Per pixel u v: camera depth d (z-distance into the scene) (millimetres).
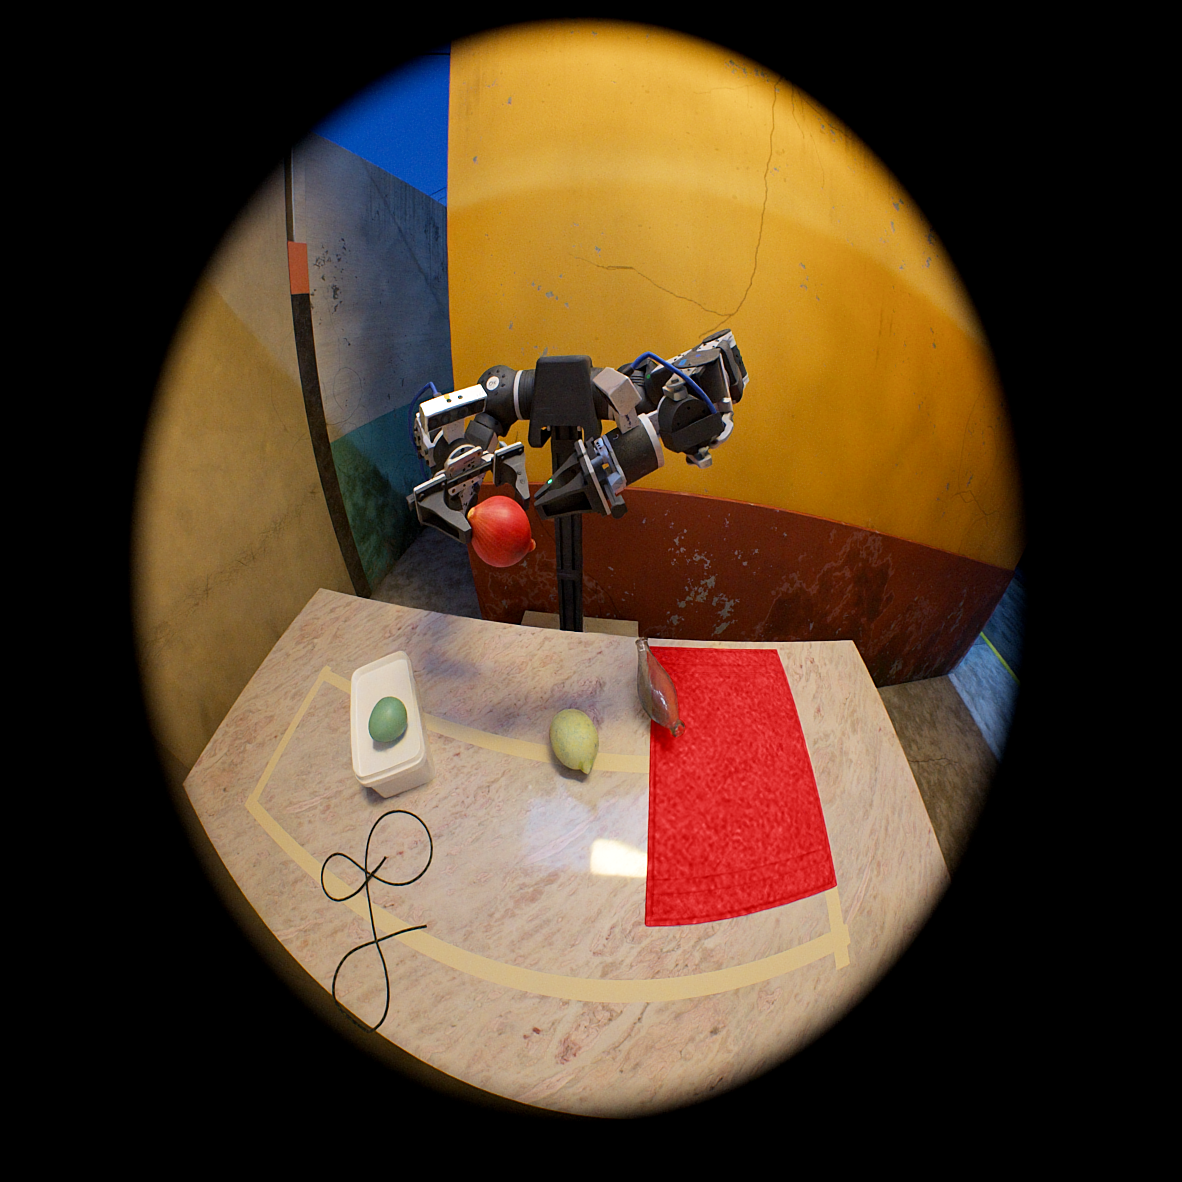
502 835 363
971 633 850
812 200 363
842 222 360
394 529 2262
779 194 391
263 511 965
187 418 435
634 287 646
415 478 2495
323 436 1347
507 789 421
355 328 1378
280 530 1101
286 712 438
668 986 191
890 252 334
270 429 928
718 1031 132
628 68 268
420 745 381
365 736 387
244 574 860
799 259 477
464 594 2019
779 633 1105
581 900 294
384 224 1246
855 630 1031
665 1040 138
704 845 334
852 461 723
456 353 791
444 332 2502
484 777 433
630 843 355
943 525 677
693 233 530
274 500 1035
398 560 2345
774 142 305
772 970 171
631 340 726
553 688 573
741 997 157
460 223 568
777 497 862
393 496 2204
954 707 869
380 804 361
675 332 692
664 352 727
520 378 564
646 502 939
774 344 634
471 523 323
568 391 545
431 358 2397
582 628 946
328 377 1273
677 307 654
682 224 522
